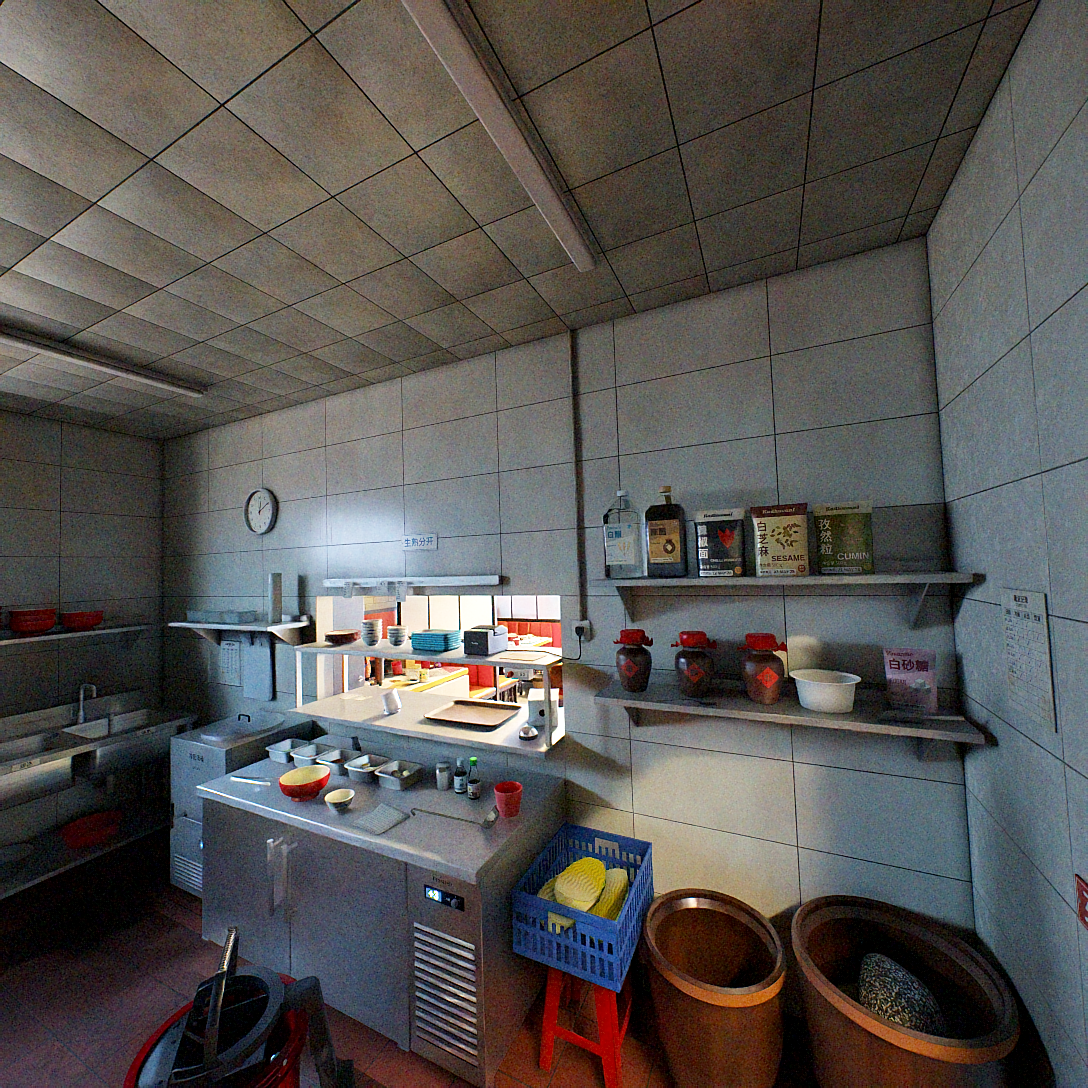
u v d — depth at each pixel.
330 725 2.745
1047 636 0.989
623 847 1.871
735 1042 1.341
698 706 1.574
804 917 1.496
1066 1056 1.010
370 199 1.341
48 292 1.723
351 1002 1.690
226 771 2.349
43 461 3.020
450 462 2.409
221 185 1.276
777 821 1.716
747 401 1.795
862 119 1.144
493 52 0.970
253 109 1.071
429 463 2.469
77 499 3.160
